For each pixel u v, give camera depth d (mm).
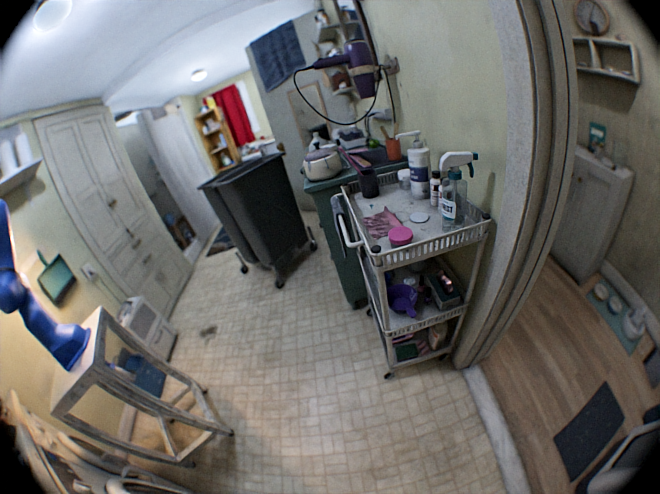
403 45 490
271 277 1730
